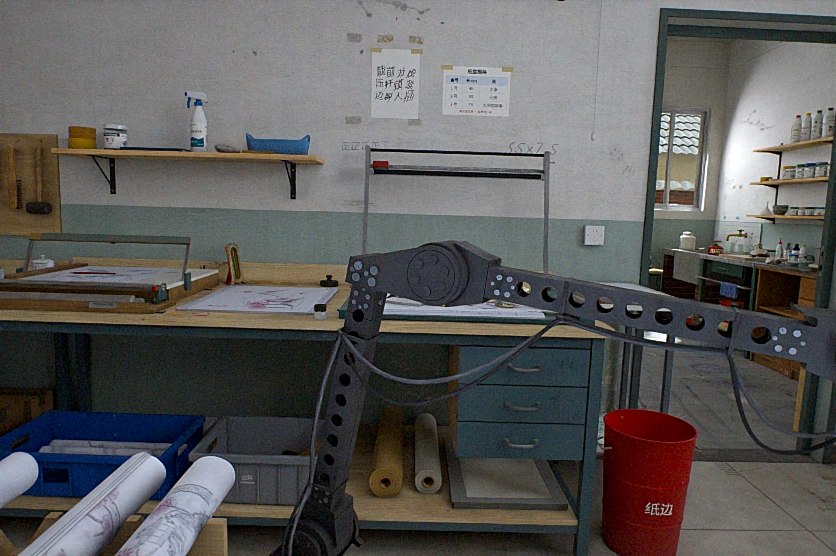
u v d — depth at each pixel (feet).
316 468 2.292
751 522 7.097
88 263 8.349
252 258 8.425
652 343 1.703
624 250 8.440
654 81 8.130
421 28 8.021
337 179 8.285
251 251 8.412
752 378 13.560
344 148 8.229
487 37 8.041
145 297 6.371
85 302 5.762
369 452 7.652
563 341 5.849
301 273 8.385
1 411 7.335
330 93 8.128
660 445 5.944
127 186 8.280
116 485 2.016
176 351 8.600
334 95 8.132
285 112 8.159
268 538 6.475
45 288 6.352
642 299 1.728
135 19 7.981
